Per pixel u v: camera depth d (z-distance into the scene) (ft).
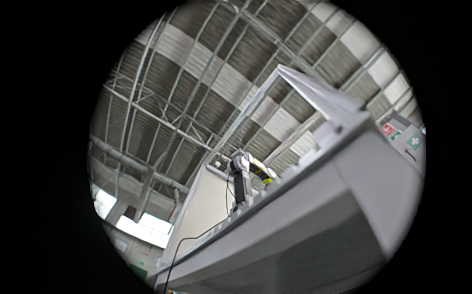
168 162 24.382
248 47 14.932
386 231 0.270
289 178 0.594
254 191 4.196
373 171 0.366
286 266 1.230
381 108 16.558
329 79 15.749
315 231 0.544
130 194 24.992
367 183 0.364
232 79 16.826
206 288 1.847
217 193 3.398
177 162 24.179
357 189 0.379
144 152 23.796
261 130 19.831
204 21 13.467
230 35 14.505
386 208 0.295
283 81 16.408
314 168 0.558
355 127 0.457
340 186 0.428
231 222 0.790
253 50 15.015
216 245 0.855
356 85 15.655
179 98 18.587
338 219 0.497
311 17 12.808
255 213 0.713
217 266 0.803
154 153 23.687
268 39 14.318
